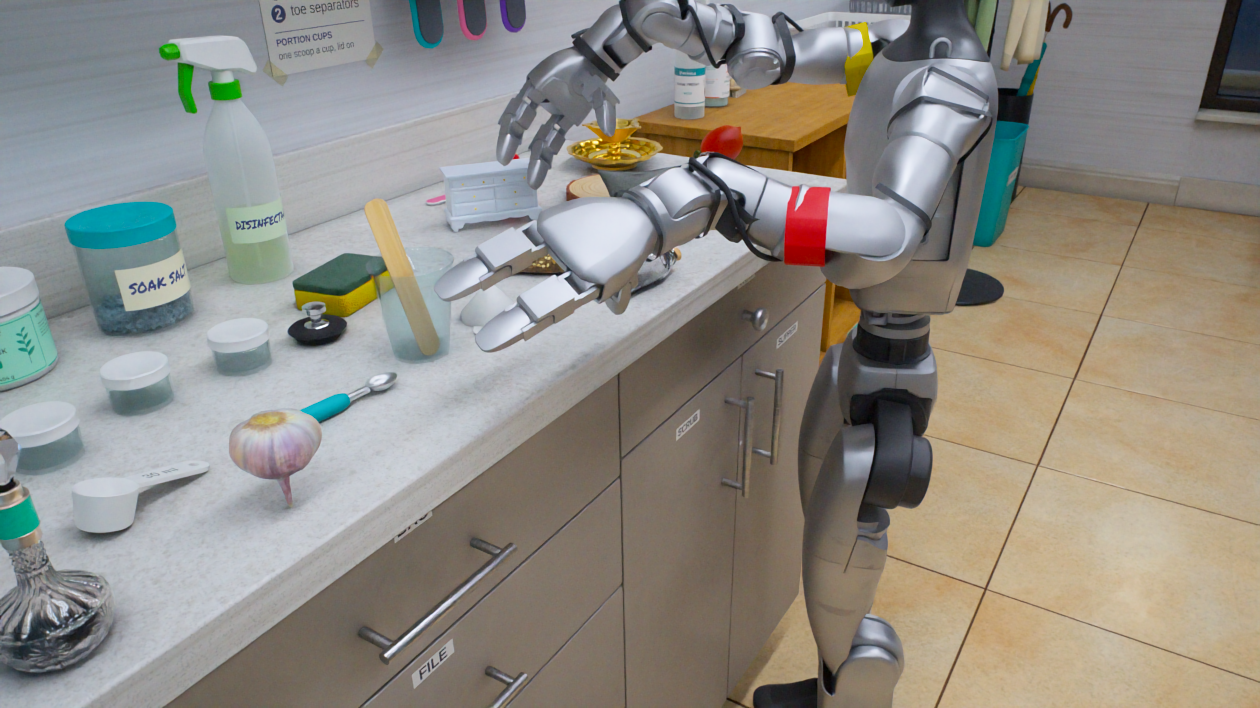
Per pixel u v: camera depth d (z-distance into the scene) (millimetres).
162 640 530
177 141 1035
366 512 640
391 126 1277
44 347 826
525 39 1499
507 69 1478
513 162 1190
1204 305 3153
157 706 529
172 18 998
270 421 617
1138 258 3564
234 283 1026
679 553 1197
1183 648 1731
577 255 708
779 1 2275
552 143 1106
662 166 1446
